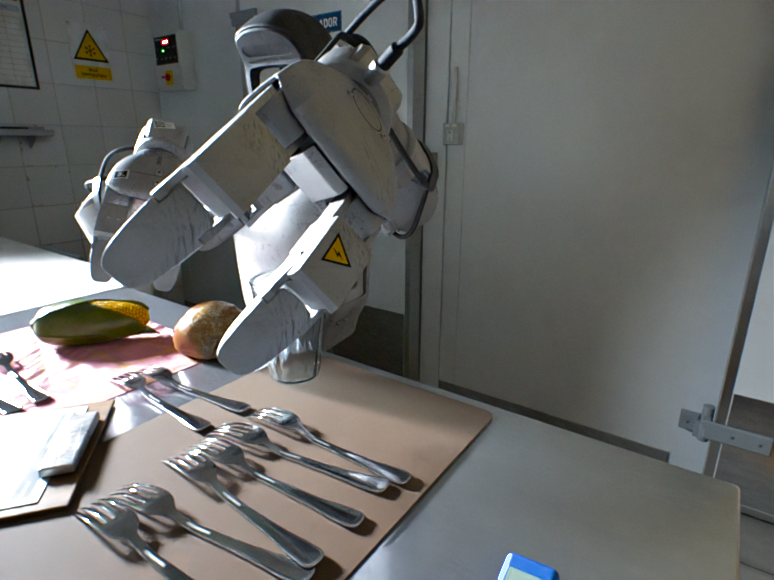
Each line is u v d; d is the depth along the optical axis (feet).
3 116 7.684
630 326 5.549
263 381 1.851
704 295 5.054
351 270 0.720
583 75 5.213
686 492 1.289
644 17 4.781
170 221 0.589
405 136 1.324
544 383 6.333
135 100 9.287
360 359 7.709
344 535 1.131
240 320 0.668
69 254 4.395
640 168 5.113
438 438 1.502
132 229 0.577
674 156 4.914
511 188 5.965
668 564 1.069
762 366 4.646
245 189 0.611
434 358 7.268
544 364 6.270
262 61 2.155
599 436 6.048
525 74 5.552
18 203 8.040
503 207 6.082
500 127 5.863
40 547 1.093
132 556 1.071
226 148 0.598
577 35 5.155
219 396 1.741
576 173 5.490
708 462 5.124
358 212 0.763
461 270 6.642
